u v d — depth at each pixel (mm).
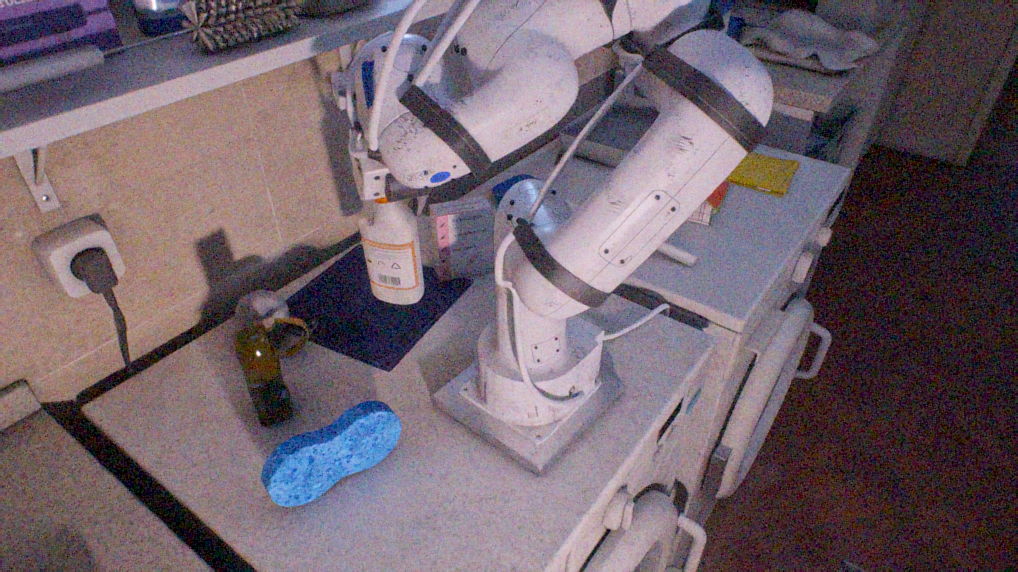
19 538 646
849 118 2488
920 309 2311
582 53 540
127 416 790
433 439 767
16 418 759
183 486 713
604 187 515
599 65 1611
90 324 808
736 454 1193
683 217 530
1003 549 1584
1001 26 2843
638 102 1487
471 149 508
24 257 719
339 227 1093
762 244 1091
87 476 704
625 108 1511
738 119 479
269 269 1005
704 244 1089
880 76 2488
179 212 849
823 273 2477
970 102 3046
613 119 1488
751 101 478
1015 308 2320
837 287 2408
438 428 780
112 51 545
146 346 882
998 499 1696
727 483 1244
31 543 642
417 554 652
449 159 517
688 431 1110
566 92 512
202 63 593
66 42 569
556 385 729
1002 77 2920
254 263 978
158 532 652
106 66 584
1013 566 1550
